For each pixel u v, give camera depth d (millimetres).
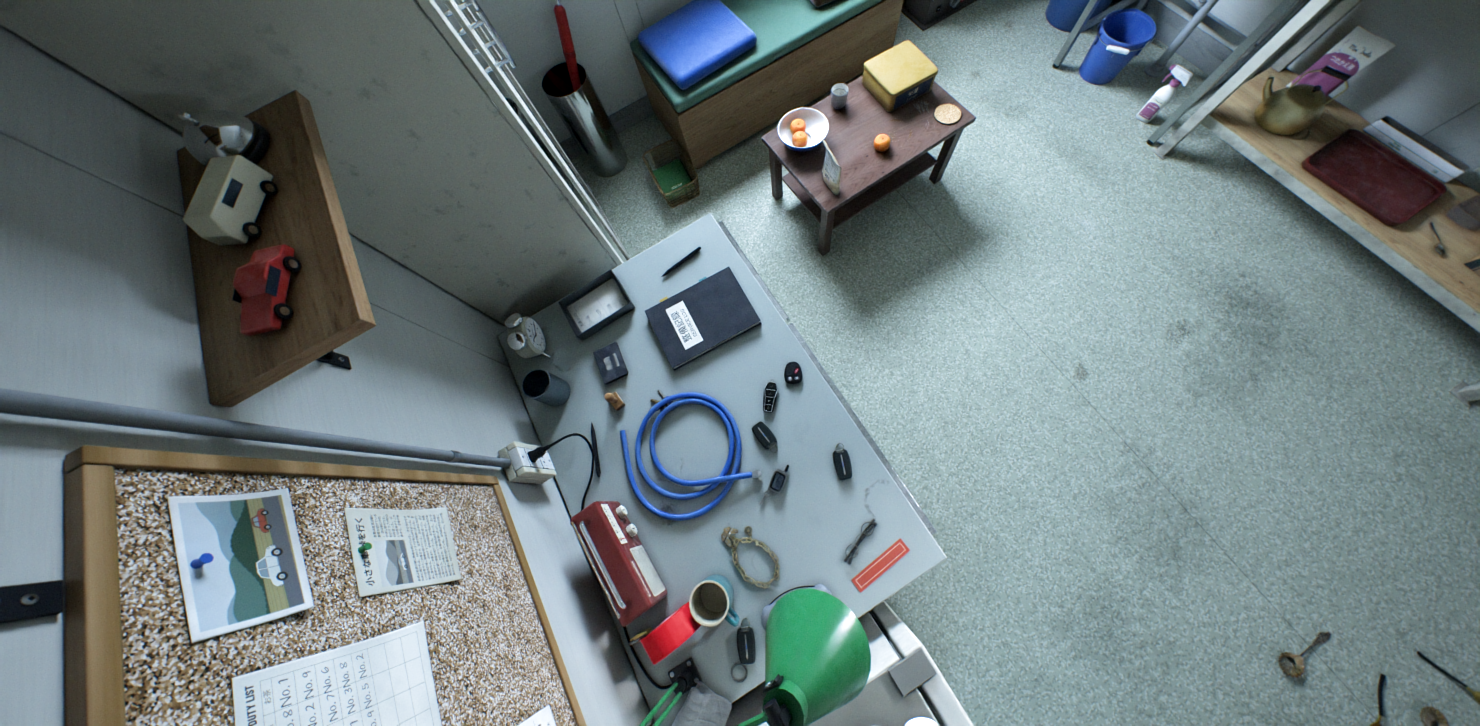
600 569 872
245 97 623
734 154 2220
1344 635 1370
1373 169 1614
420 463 700
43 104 480
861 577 930
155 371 439
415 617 535
